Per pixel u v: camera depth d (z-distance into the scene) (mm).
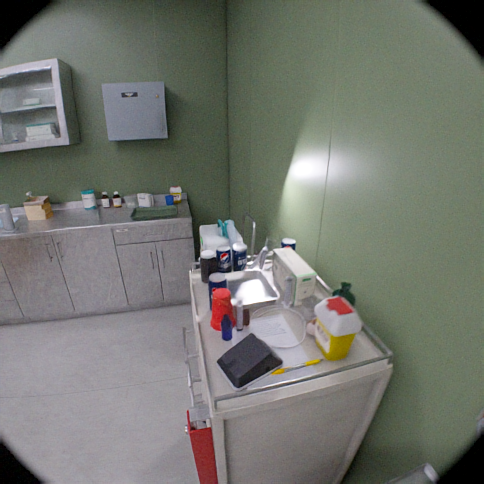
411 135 572
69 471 1123
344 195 857
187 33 2030
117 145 2257
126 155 2308
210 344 725
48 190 2254
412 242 610
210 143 2439
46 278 1983
